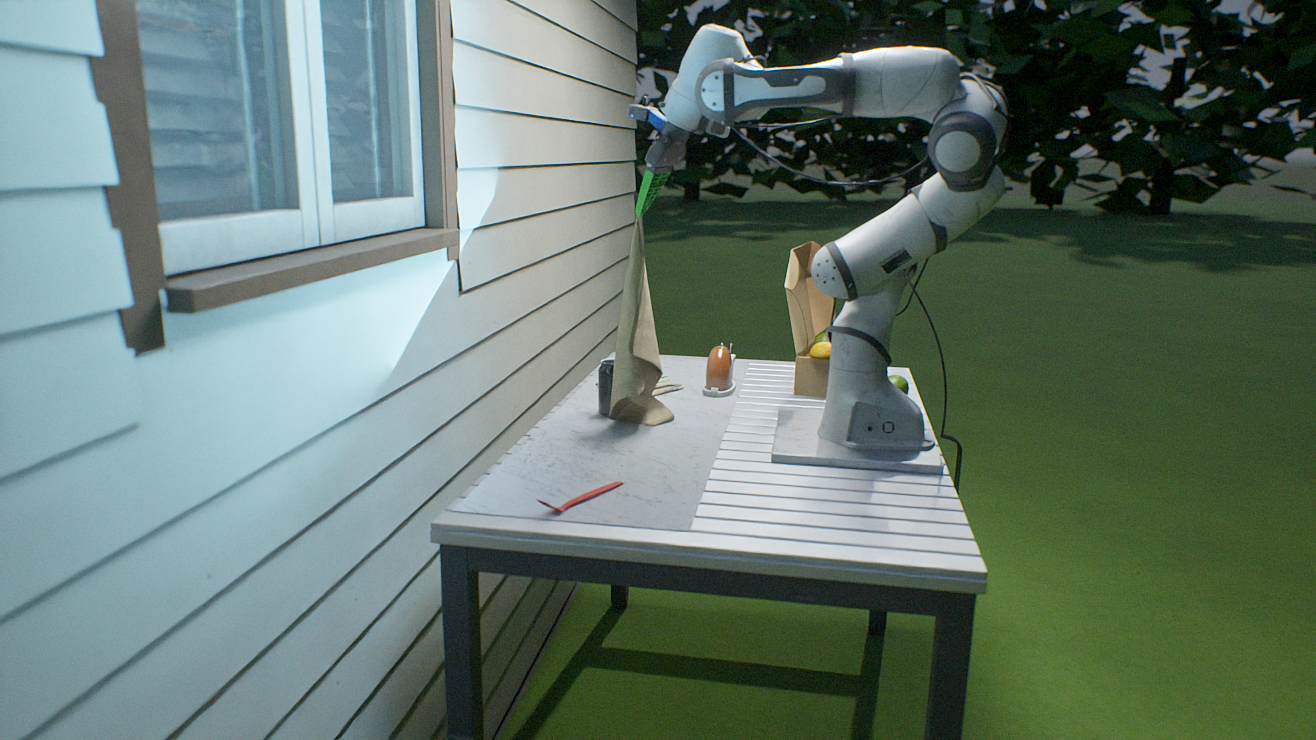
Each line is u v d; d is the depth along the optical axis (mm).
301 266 1156
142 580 939
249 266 1126
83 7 822
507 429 2125
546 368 2418
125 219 890
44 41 779
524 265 2163
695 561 1344
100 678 881
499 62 1939
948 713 1338
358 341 1381
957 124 1430
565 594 2746
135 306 910
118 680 916
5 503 772
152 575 954
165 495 962
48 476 816
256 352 1123
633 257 1825
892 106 1505
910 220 1606
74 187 829
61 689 835
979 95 1487
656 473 1638
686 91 1662
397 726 1596
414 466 1606
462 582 1434
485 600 2008
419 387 1613
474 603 1464
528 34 2117
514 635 2249
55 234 808
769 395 2180
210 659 1055
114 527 891
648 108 1733
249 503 1120
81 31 819
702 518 1445
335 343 1313
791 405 2098
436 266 1667
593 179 2843
